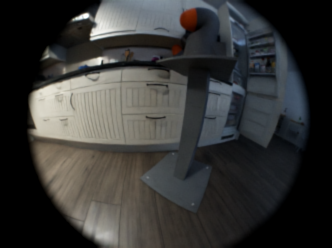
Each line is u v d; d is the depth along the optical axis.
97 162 0.584
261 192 0.285
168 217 0.291
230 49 0.633
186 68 0.371
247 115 0.962
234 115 1.146
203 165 0.733
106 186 0.402
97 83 0.480
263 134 0.711
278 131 1.394
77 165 0.442
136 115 0.668
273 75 0.426
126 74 0.530
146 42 0.804
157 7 0.407
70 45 0.405
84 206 0.189
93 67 0.404
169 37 0.696
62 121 0.443
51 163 0.268
